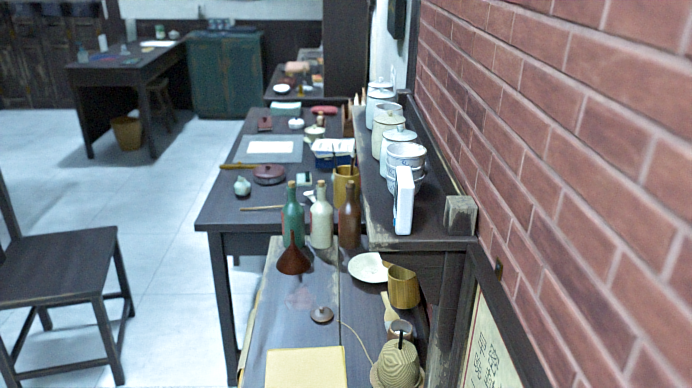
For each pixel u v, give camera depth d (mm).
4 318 2312
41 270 1835
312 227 1432
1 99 5196
